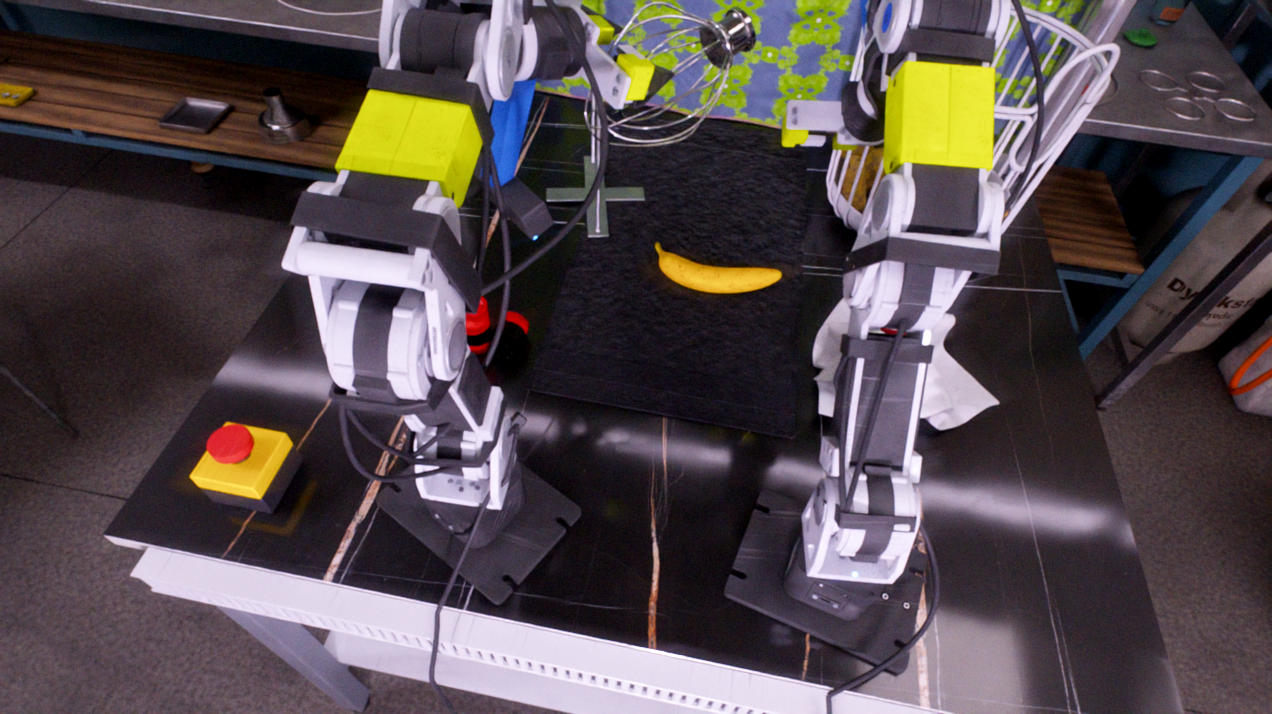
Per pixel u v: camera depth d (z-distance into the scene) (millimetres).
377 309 408
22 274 2021
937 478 771
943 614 675
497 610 659
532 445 775
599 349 861
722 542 712
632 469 761
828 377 820
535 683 1170
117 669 1369
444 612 659
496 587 663
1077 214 1664
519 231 998
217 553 682
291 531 699
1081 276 1599
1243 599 1560
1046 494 764
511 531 700
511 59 469
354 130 412
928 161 491
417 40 442
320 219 378
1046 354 893
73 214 2192
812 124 680
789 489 754
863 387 569
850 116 661
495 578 669
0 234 2121
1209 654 1480
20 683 1346
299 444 763
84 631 1411
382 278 373
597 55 556
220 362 1852
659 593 676
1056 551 722
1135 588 700
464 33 438
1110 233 1624
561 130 1162
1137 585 702
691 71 1146
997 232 482
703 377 840
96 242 2117
